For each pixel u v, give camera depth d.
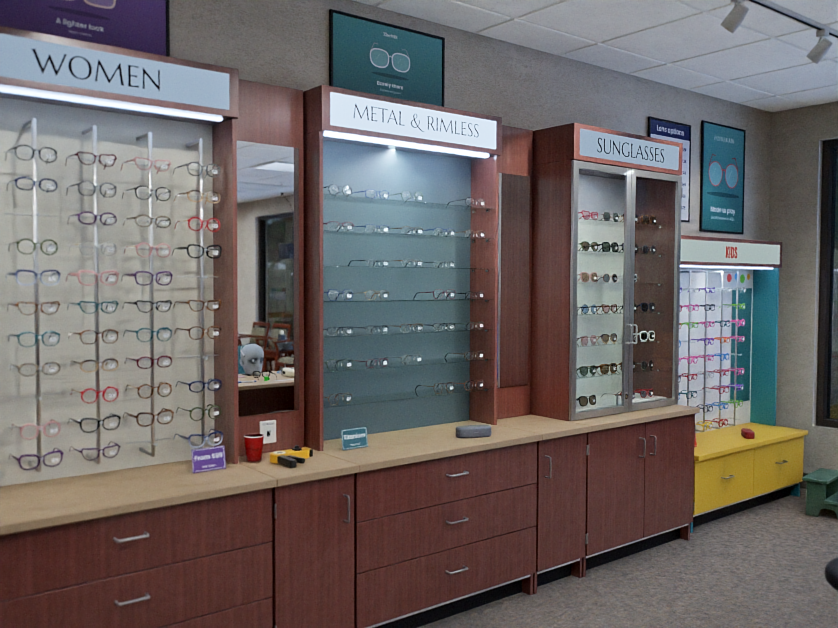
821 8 3.575
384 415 3.666
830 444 5.503
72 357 2.808
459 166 3.897
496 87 4.078
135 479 2.778
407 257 3.718
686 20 3.745
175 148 3.013
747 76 4.768
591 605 3.580
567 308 3.965
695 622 3.405
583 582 3.855
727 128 5.404
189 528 2.629
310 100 3.241
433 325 3.642
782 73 4.683
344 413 3.529
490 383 3.869
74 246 2.715
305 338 3.316
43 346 2.748
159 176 2.979
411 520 3.212
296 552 2.885
